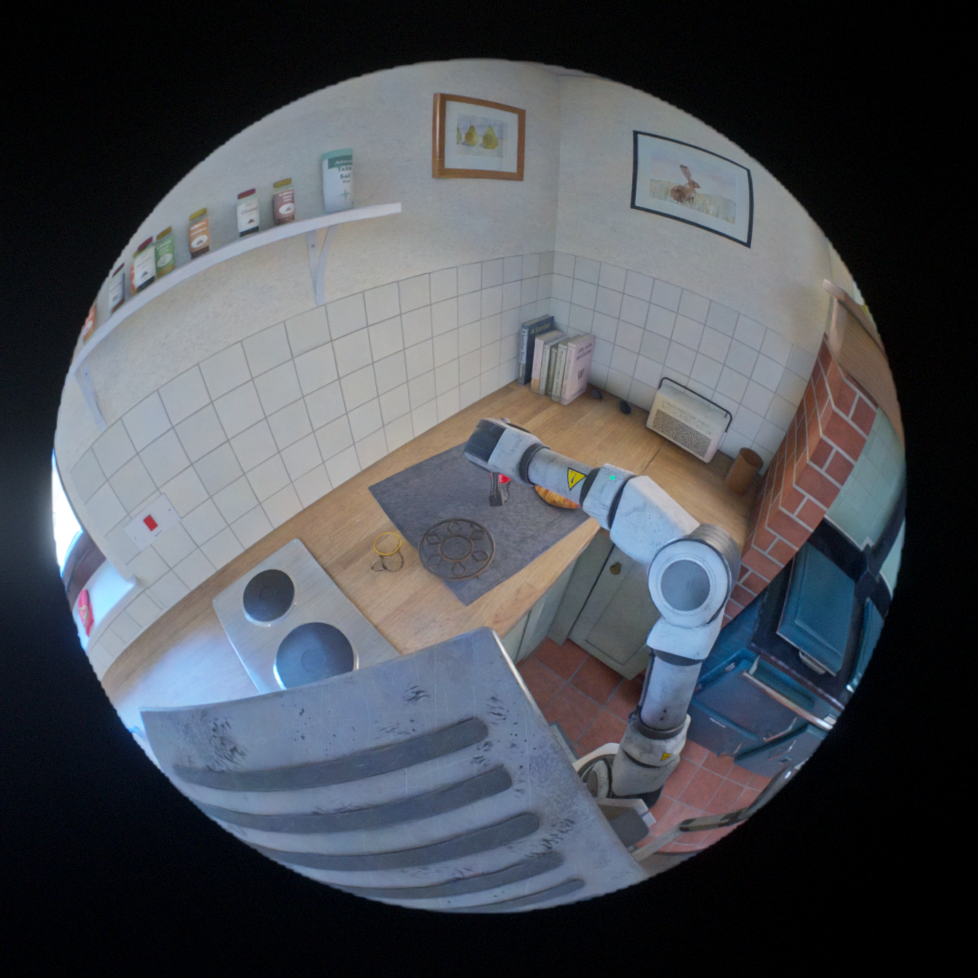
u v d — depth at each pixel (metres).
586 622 1.331
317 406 0.846
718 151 0.506
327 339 0.770
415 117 0.530
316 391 0.822
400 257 0.793
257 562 0.836
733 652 0.816
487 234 0.944
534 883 0.084
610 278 1.125
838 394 0.460
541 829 0.111
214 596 0.752
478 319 1.115
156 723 0.114
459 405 1.275
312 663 0.654
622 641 1.245
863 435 0.431
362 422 0.985
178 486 0.628
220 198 0.379
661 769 0.367
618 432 1.224
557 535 0.914
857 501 0.769
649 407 1.313
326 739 0.140
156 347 0.460
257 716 0.142
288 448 0.836
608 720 1.329
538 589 0.812
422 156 0.635
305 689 0.158
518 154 0.794
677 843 0.762
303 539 0.895
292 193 0.463
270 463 0.813
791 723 0.612
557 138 0.849
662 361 1.172
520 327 1.298
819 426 0.565
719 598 0.316
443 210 0.789
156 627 0.653
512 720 0.153
